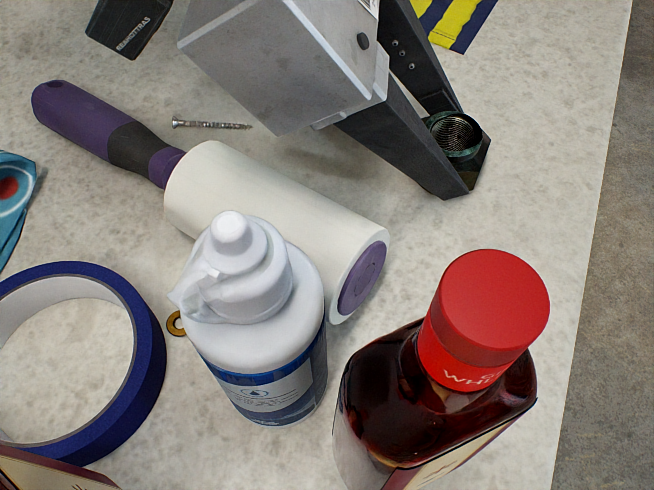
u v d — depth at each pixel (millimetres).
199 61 194
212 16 182
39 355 282
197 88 366
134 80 370
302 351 184
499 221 316
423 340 121
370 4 218
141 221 319
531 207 320
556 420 265
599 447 959
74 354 282
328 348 282
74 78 372
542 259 304
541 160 335
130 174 334
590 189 325
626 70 1372
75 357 281
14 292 271
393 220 317
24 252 310
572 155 337
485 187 327
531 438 260
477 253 107
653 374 1018
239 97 208
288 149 342
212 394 272
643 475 938
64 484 178
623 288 1098
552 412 266
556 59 374
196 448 260
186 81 369
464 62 374
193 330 179
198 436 263
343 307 256
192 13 193
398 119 245
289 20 176
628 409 989
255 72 196
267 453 259
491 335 99
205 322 164
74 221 319
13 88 368
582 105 355
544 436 261
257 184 267
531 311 102
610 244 1145
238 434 263
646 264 1122
